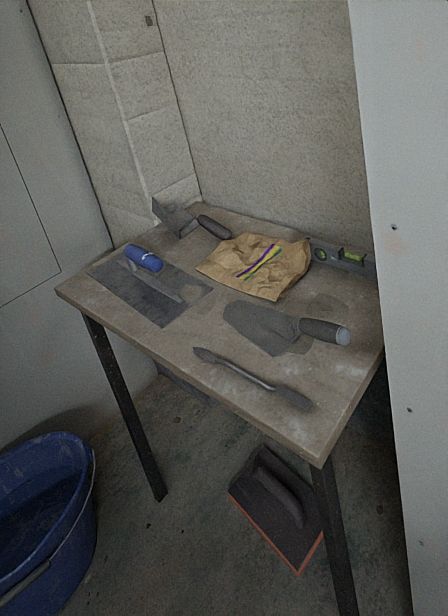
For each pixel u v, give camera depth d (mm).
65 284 913
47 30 1091
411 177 431
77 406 1286
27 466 1090
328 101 879
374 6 388
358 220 951
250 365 660
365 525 1044
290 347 684
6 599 831
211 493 1149
